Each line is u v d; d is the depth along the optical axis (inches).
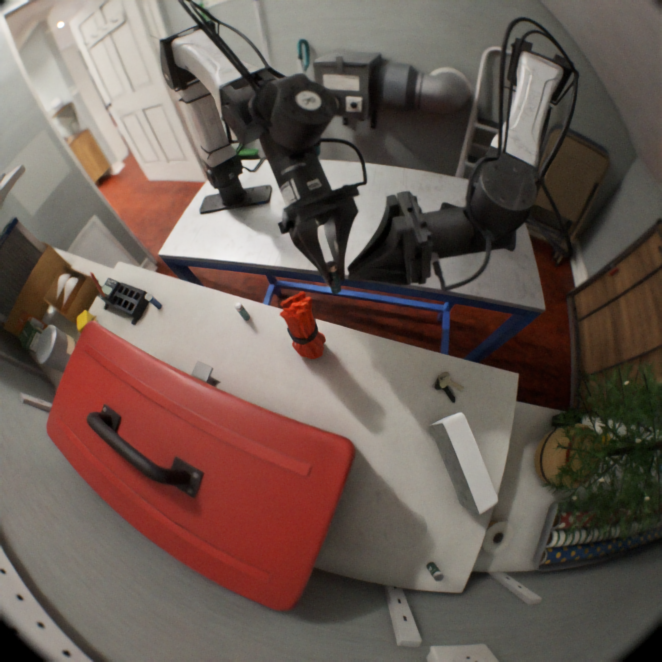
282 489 8.18
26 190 24.84
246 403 9.73
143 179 91.93
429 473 14.23
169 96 52.01
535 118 8.74
